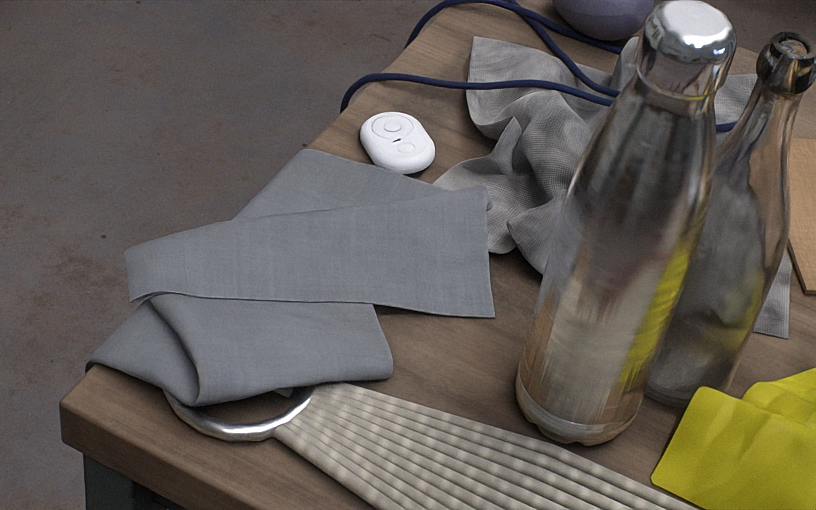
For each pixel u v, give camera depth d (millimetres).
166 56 2356
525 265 907
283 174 938
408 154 943
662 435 821
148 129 2222
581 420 781
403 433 788
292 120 2276
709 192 694
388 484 764
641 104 662
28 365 1865
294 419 786
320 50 2413
